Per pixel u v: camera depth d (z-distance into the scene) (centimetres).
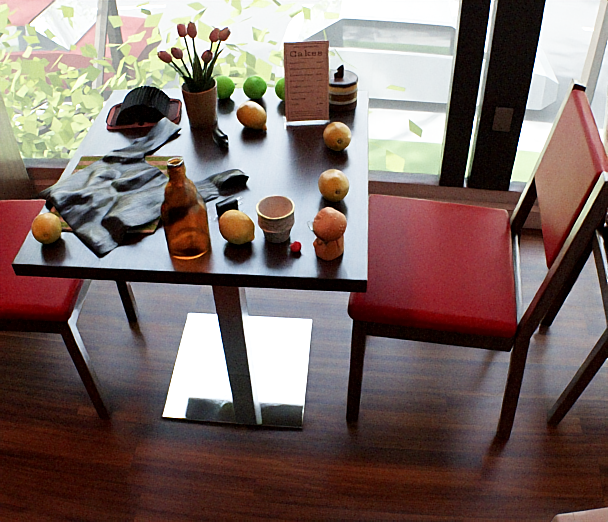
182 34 140.3
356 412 171.9
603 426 170.5
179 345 196.3
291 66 138.1
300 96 143.7
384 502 157.7
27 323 148.8
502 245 155.5
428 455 167.2
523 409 176.4
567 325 198.5
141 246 118.8
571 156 126.8
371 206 167.2
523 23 181.0
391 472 163.9
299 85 141.6
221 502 158.4
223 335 173.9
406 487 160.6
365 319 143.5
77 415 177.4
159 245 118.9
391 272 149.0
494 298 142.8
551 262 127.8
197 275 113.9
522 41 185.2
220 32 135.6
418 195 233.5
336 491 160.4
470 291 144.3
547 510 153.2
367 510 156.2
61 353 194.0
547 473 161.1
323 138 143.8
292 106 145.4
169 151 141.5
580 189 118.0
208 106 144.0
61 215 124.4
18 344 196.5
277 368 188.2
